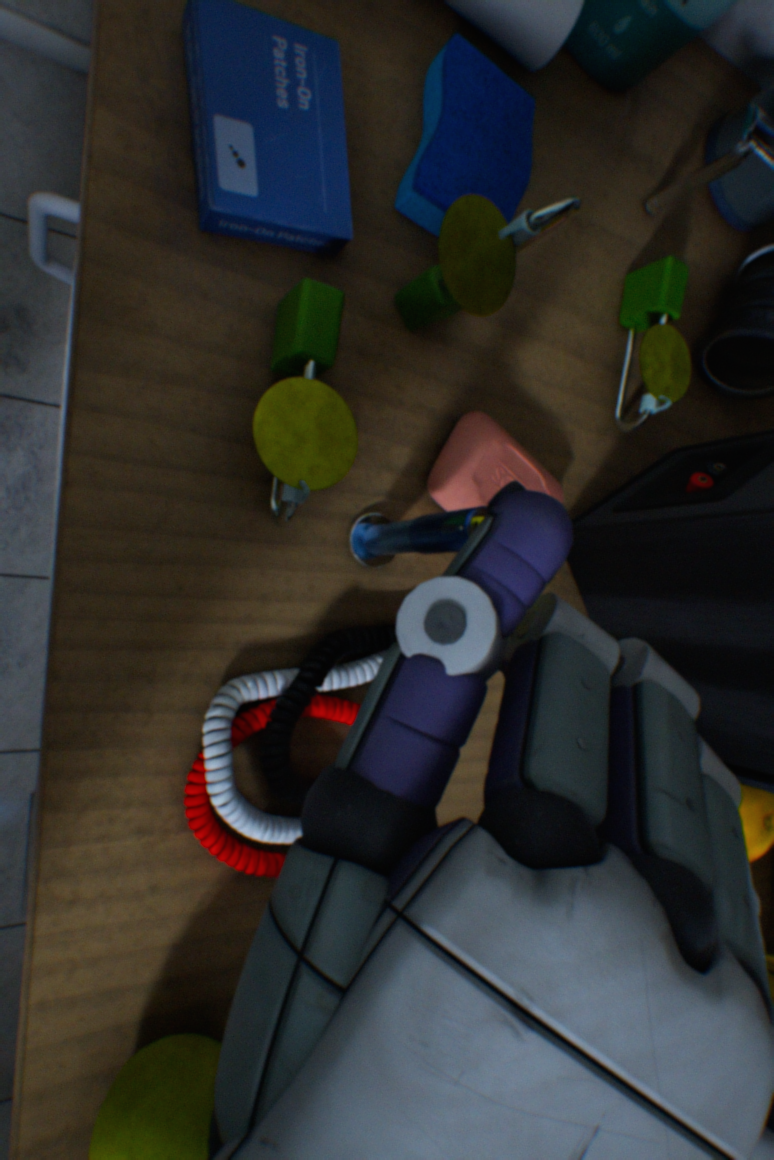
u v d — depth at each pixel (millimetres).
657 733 106
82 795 291
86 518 289
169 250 305
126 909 302
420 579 381
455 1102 71
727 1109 81
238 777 328
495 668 110
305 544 343
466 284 316
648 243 475
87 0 959
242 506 325
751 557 327
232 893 327
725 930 96
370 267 359
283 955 87
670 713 111
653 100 474
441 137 349
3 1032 1058
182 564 311
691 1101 79
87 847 293
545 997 73
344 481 354
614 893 79
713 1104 80
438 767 98
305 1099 77
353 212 353
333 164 321
